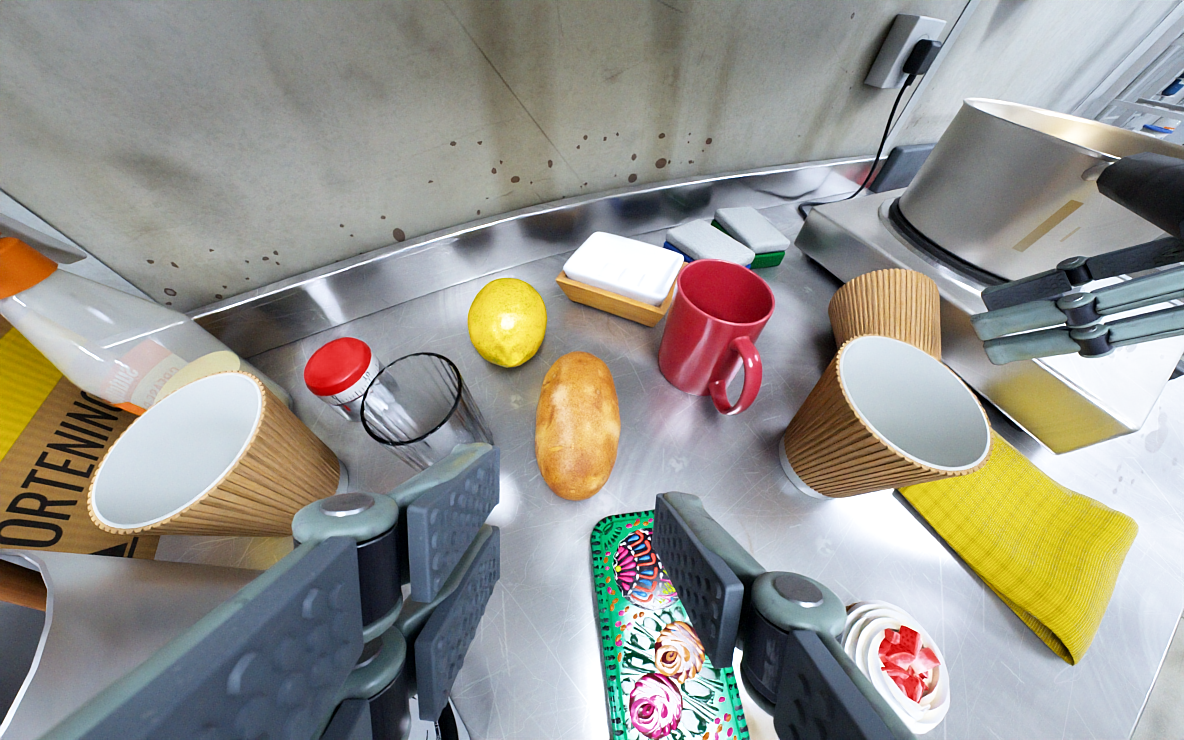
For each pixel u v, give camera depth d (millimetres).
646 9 266
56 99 156
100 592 88
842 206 393
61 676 70
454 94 261
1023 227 249
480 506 76
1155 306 288
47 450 167
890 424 224
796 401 298
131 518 136
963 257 300
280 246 283
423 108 258
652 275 369
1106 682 161
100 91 163
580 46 271
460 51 238
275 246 281
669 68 316
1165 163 133
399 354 330
